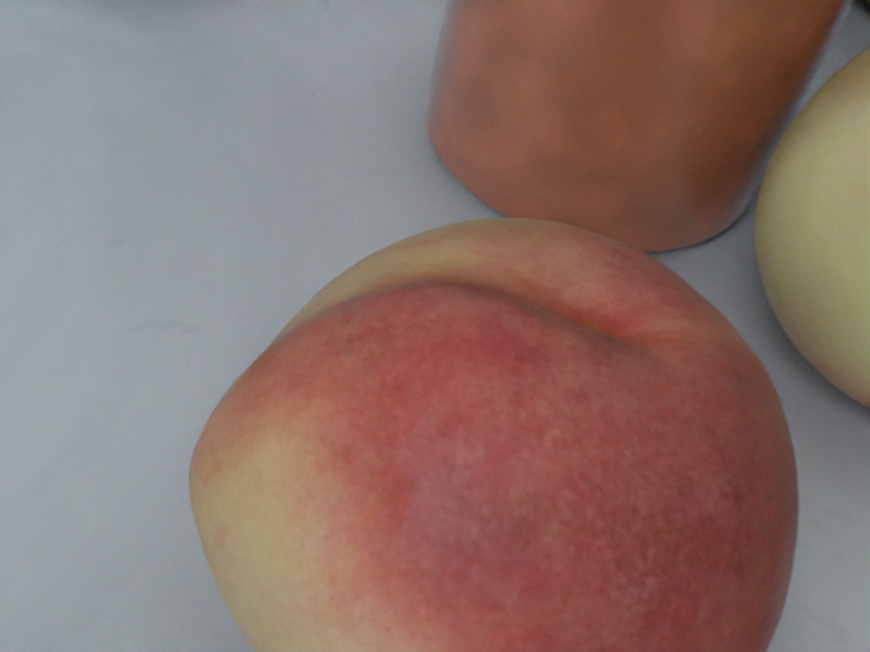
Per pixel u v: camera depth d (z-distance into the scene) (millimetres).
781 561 193
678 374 192
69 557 251
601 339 194
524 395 184
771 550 190
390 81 365
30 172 324
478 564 179
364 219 325
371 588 185
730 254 329
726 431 189
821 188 267
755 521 187
